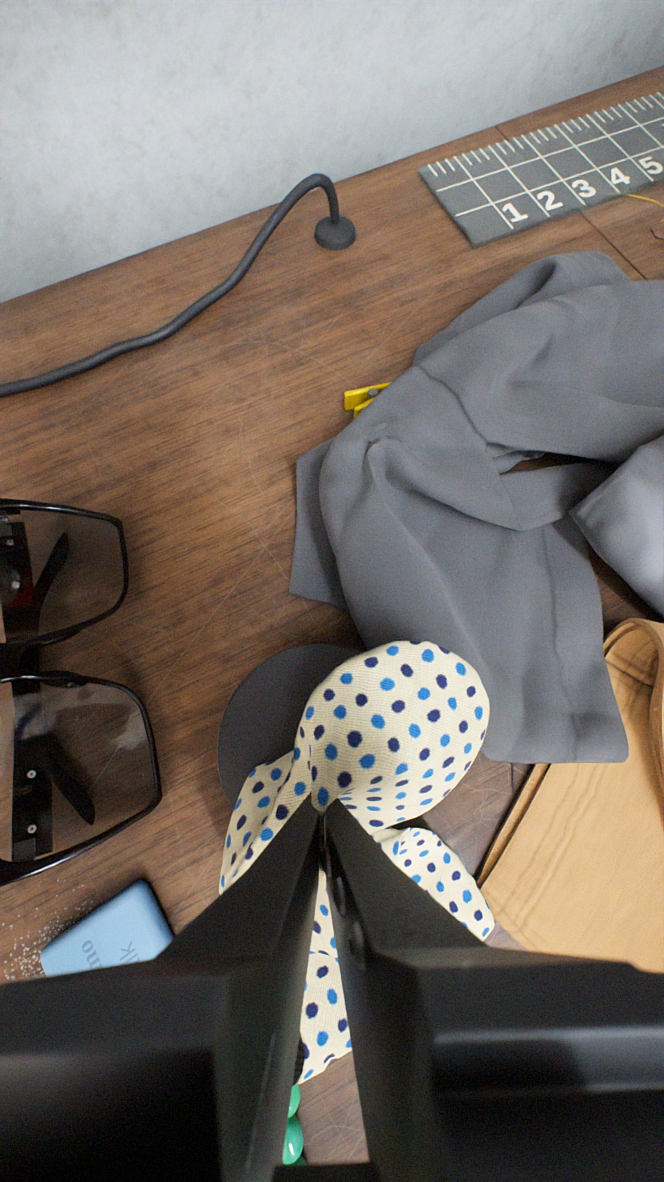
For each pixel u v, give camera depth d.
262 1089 0.054
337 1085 0.146
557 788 0.167
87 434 0.224
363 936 0.065
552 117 0.292
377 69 0.254
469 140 0.287
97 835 0.158
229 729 0.144
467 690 0.118
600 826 0.162
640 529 0.170
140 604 0.197
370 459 0.171
